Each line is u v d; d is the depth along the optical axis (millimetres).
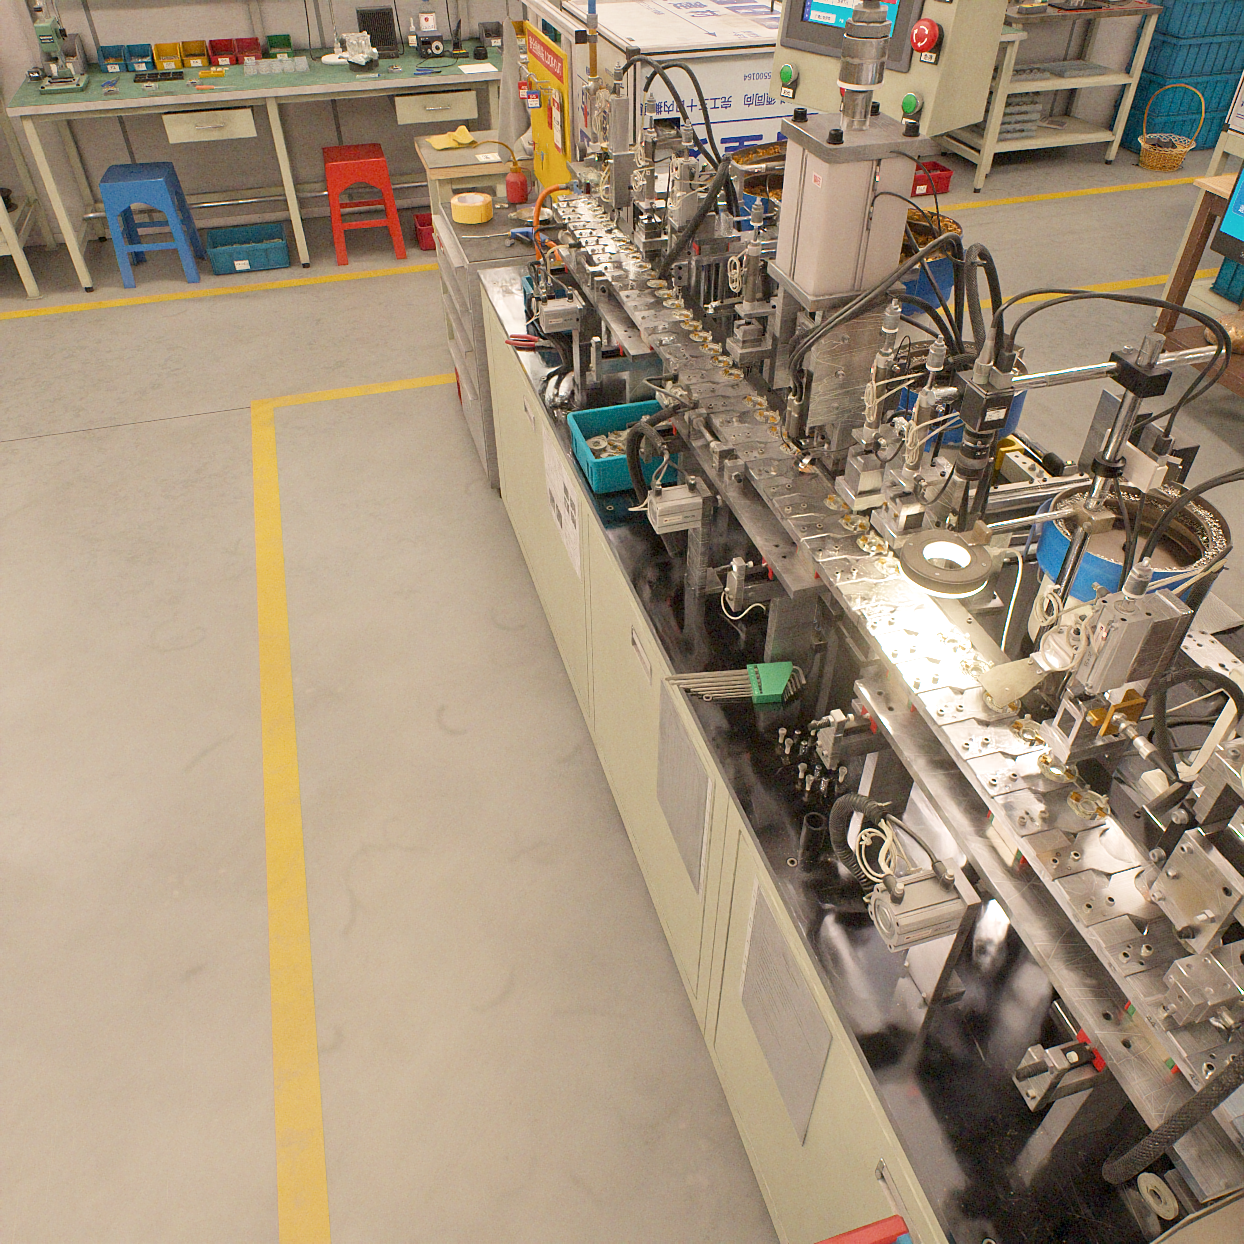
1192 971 794
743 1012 1495
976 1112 996
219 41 4587
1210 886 778
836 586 1232
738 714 1415
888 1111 1006
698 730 1419
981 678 1073
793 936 1201
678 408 1552
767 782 1321
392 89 4358
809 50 1494
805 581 1304
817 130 1132
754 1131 1571
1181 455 1554
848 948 1135
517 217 2885
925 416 1107
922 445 1133
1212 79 5788
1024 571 1661
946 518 1196
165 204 4382
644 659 1671
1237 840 774
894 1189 1040
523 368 2255
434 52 4586
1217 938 792
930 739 1092
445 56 4626
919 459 1145
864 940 1143
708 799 1454
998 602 1585
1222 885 766
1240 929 863
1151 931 861
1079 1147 971
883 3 1384
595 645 2080
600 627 1990
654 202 1873
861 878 1167
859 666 1487
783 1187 1467
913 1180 988
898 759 1202
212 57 4478
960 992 1083
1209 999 776
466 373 3143
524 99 3063
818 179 1124
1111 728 918
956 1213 927
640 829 1994
